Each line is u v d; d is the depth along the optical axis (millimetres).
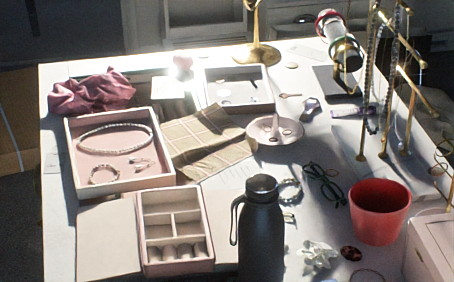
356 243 1459
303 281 1380
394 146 1682
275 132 1731
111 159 1676
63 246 1461
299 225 1502
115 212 1513
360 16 3583
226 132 1764
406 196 1439
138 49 3919
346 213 1530
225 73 1967
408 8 1297
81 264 1408
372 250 1443
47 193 1592
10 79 3568
